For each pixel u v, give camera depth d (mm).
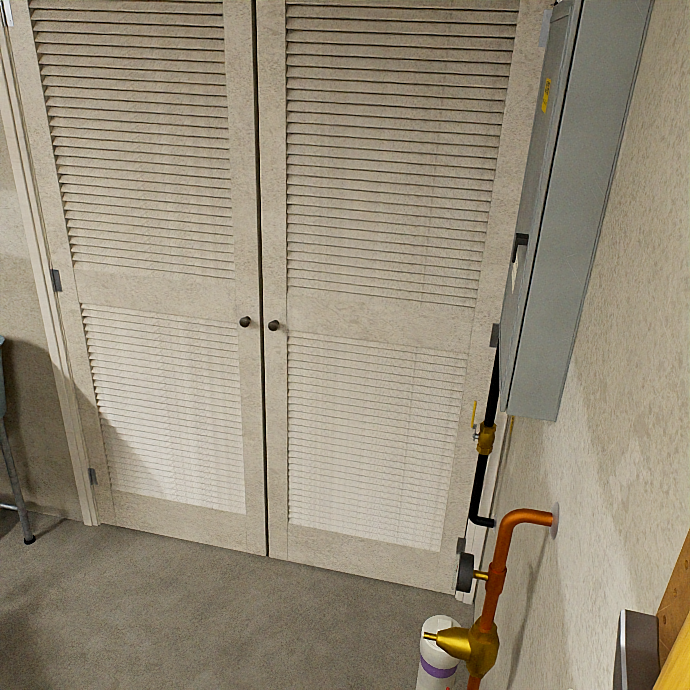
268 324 1829
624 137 831
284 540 2250
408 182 1589
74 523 2448
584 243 912
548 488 1042
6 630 2001
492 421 1660
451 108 1488
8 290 2033
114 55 1616
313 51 1505
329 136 1600
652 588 510
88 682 1852
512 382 1038
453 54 1445
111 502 2371
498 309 1680
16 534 2383
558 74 832
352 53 1487
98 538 2380
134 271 1902
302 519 2188
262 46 1521
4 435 2124
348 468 2054
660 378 559
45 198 1849
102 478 2324
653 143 686
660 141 660
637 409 614
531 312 977
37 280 1970
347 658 1955
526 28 1379
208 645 1979
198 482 2224
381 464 2006
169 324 1958
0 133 1788
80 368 2110
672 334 543
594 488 740
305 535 2216
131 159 1735
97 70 1657
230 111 1609
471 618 2110
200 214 1779
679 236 560
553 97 880
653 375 580
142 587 2177
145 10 1549
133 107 1673
